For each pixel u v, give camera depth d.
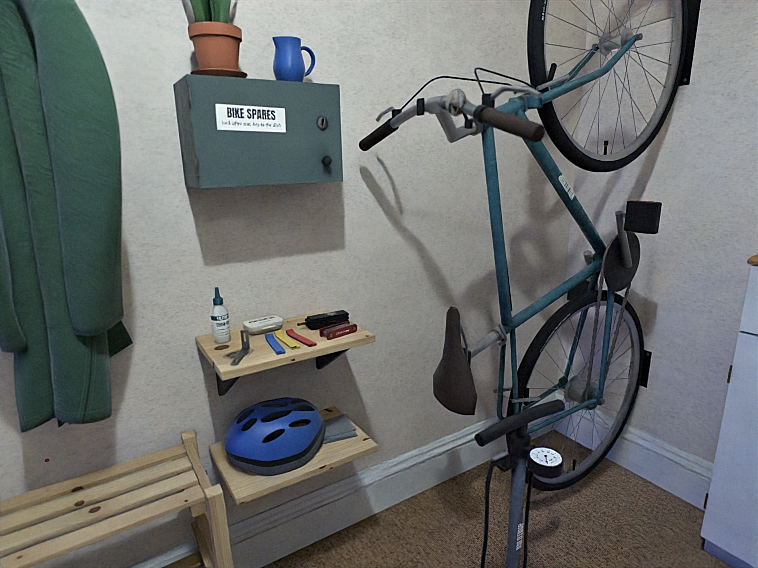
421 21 1.342
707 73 1.413
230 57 0.992
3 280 0.822
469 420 1.809
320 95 1.079
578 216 1.338
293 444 1.149
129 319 1.098
